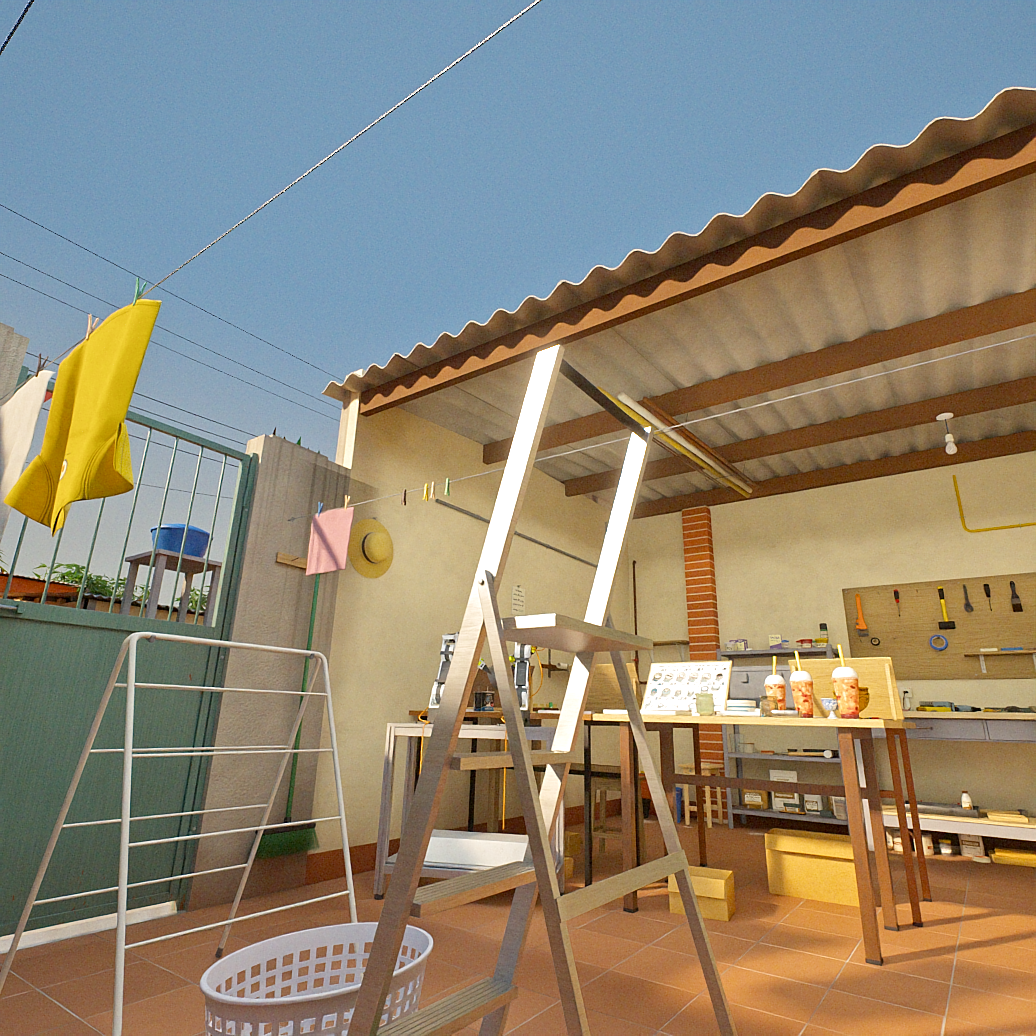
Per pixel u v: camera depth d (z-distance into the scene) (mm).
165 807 2559
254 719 2878
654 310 2703
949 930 2536
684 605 5917
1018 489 4650
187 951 2107
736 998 1856
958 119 1983
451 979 1938
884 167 2204
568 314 2927
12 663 2229
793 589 5387
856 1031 1675
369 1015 1034
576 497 5700
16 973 1899
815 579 5305
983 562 4658
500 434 4511
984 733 3942
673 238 2541
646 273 2759
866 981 2005
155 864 2497
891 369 3676
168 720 2621
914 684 4710
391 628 3642
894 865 3711
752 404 4108
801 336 3241
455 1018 1173
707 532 5845
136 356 1410
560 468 5218
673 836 1242
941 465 4943
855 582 5122
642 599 6183
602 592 1452
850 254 2667
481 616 1116
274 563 3089
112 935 2240
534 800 942
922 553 4900
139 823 2474
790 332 3269
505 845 2767
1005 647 4443
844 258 2687
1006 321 2889
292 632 3110
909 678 4725
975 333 2963
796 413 4310
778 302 2966
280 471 3200
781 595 5431
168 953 2087
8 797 2162
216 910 2548
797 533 5488
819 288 2858
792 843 3020
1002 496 4695
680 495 6151
